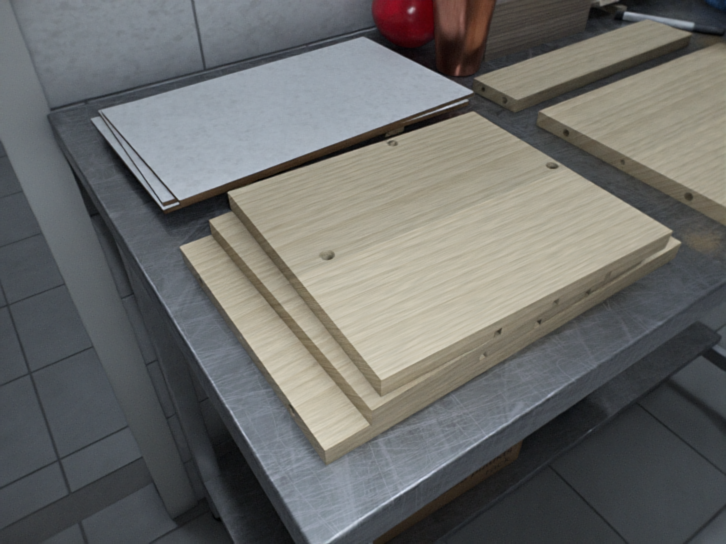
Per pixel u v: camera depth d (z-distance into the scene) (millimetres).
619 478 1315
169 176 535
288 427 371
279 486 342
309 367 385
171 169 544
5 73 640
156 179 541
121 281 874
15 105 662
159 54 726
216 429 1187
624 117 629
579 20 838
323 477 345
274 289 417
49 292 1782
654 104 650
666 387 1496
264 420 375
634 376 1322
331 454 347
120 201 554
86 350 1612
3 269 1862
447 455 355
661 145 586
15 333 1660
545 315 407
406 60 719
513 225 441
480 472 1109
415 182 485
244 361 410
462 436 364
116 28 684
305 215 454
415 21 757
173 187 522
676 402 1462
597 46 772
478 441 362
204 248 476
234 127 601
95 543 1223
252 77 689
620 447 1372
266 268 433
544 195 469
